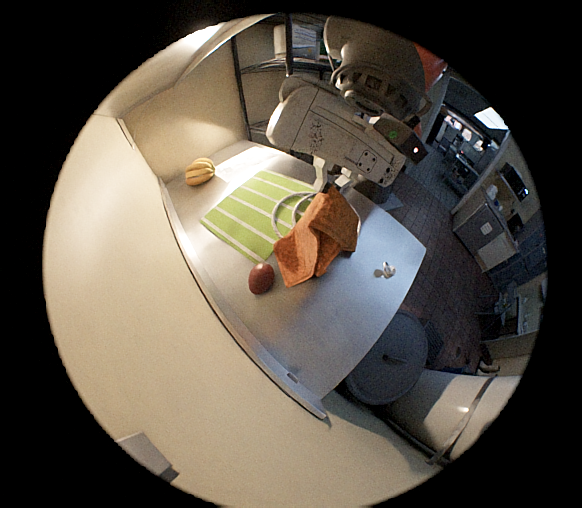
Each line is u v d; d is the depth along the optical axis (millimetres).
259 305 355
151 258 165
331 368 294
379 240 425
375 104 83
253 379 182
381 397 458
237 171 575
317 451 89
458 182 1932
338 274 384
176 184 585
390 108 81
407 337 567
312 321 339
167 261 218
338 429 181
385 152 147
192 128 476
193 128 480
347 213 201
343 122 108
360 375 516
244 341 250
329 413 246
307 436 117
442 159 3135
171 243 294
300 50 176
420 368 493
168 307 140
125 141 166
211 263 399
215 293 319
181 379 78
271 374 226
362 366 533
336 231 201
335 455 89
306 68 428
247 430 78
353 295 362
